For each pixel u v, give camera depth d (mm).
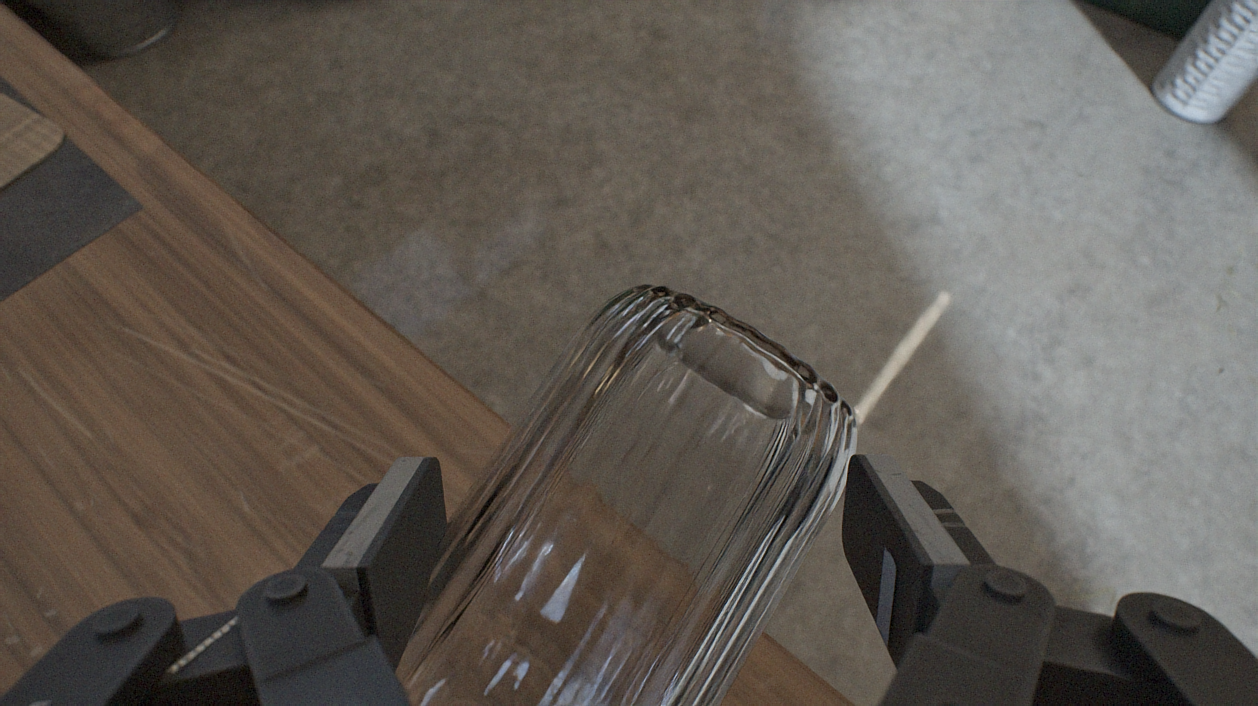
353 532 107
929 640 76
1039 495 1027
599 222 1285
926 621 102
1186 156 1373
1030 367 1134
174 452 252
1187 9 1499
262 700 69
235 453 251
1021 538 995
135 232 303
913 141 1390
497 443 254
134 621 85
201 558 233
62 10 1397
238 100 1452
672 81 1478
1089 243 1262
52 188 315
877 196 1317
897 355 1145
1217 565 975
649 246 1257
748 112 1431
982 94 1460
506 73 1491
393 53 1525
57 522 239
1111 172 1350
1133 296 1204
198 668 86
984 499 1024
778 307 1192
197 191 315
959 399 1105
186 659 88
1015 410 1096
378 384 265
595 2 1615
